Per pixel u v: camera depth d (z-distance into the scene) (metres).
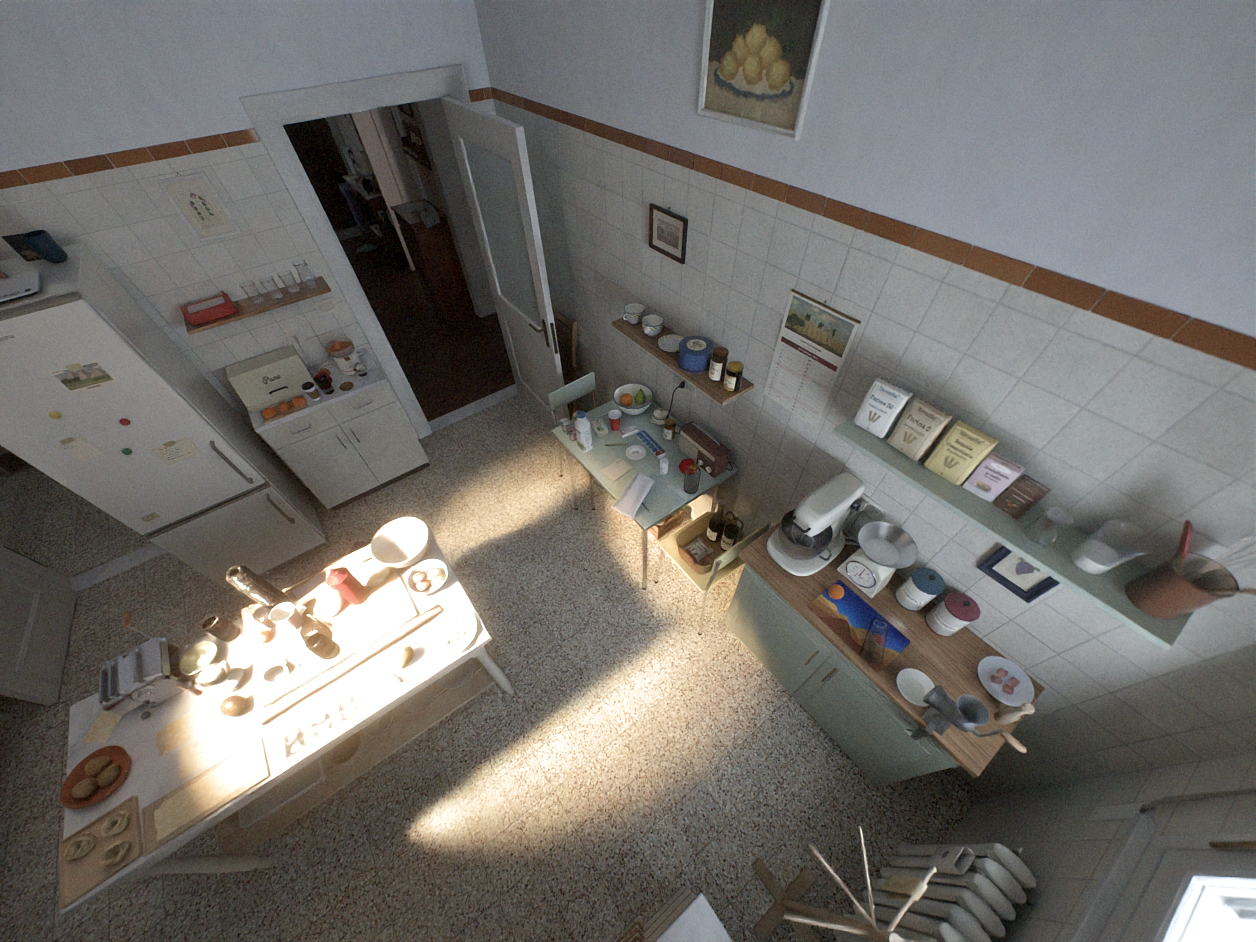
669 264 2.086
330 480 3.049
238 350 2.649
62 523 3.305
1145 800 1.316
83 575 3.019
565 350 3.404
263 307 2.443
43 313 1.652
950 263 1.199
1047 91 0.921
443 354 4.512
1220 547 1.041
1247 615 1.059
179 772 1.529
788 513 1.856
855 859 1.978
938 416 1.315
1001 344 1.194
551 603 2.785
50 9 1.667
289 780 2.022
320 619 1.764
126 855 1.390
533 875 1.978
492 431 3.780
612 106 1.901
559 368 3.043
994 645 1.659
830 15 1.151
